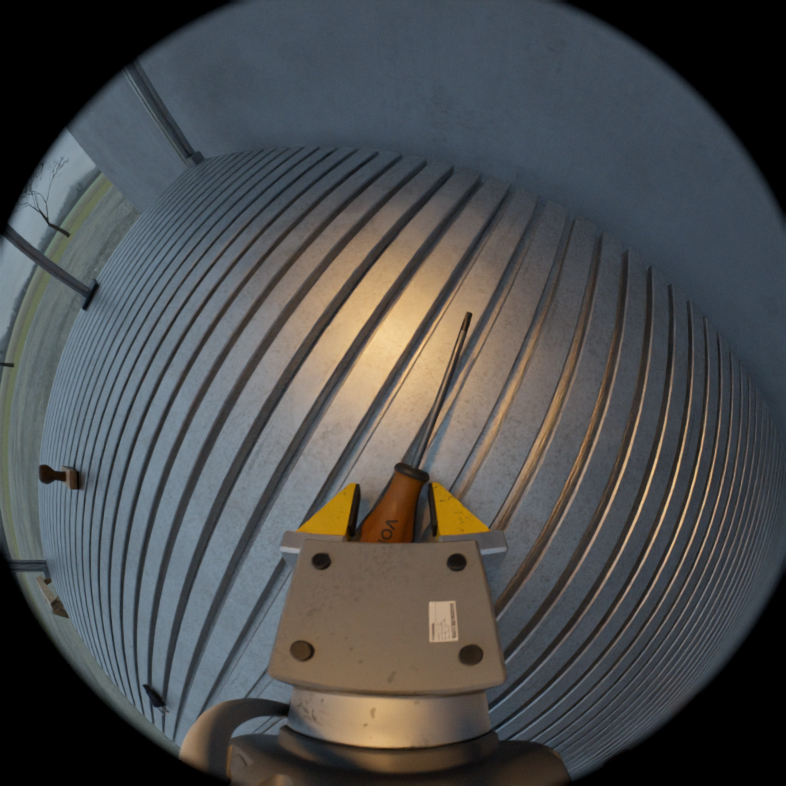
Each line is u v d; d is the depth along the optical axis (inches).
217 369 7.58
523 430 6.10
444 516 4.56
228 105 10.08
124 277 9.89
